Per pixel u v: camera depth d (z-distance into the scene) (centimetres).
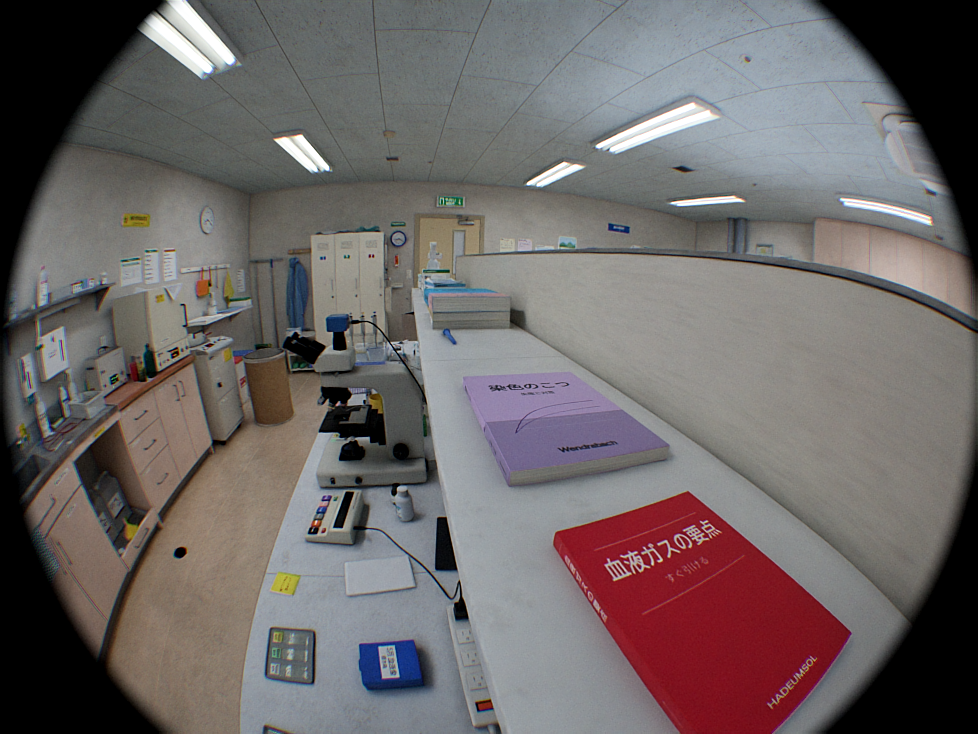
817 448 17.6
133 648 42.8
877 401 12.4
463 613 53.6
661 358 36.8
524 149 281.3
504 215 456.5
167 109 87.2
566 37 103.1
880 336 12.0
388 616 56.0
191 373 197.3
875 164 81.6
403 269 448.0
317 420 301.0
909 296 8.8
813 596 10.8
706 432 30.0
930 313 6.9
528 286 79.2
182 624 80.0
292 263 399.4
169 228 198.0
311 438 268.5
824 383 17.3
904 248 138.6
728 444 27.1
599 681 10.2
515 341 69.5
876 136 54.9
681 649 10.2
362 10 76.1
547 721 8.5
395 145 266.1
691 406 32.2
